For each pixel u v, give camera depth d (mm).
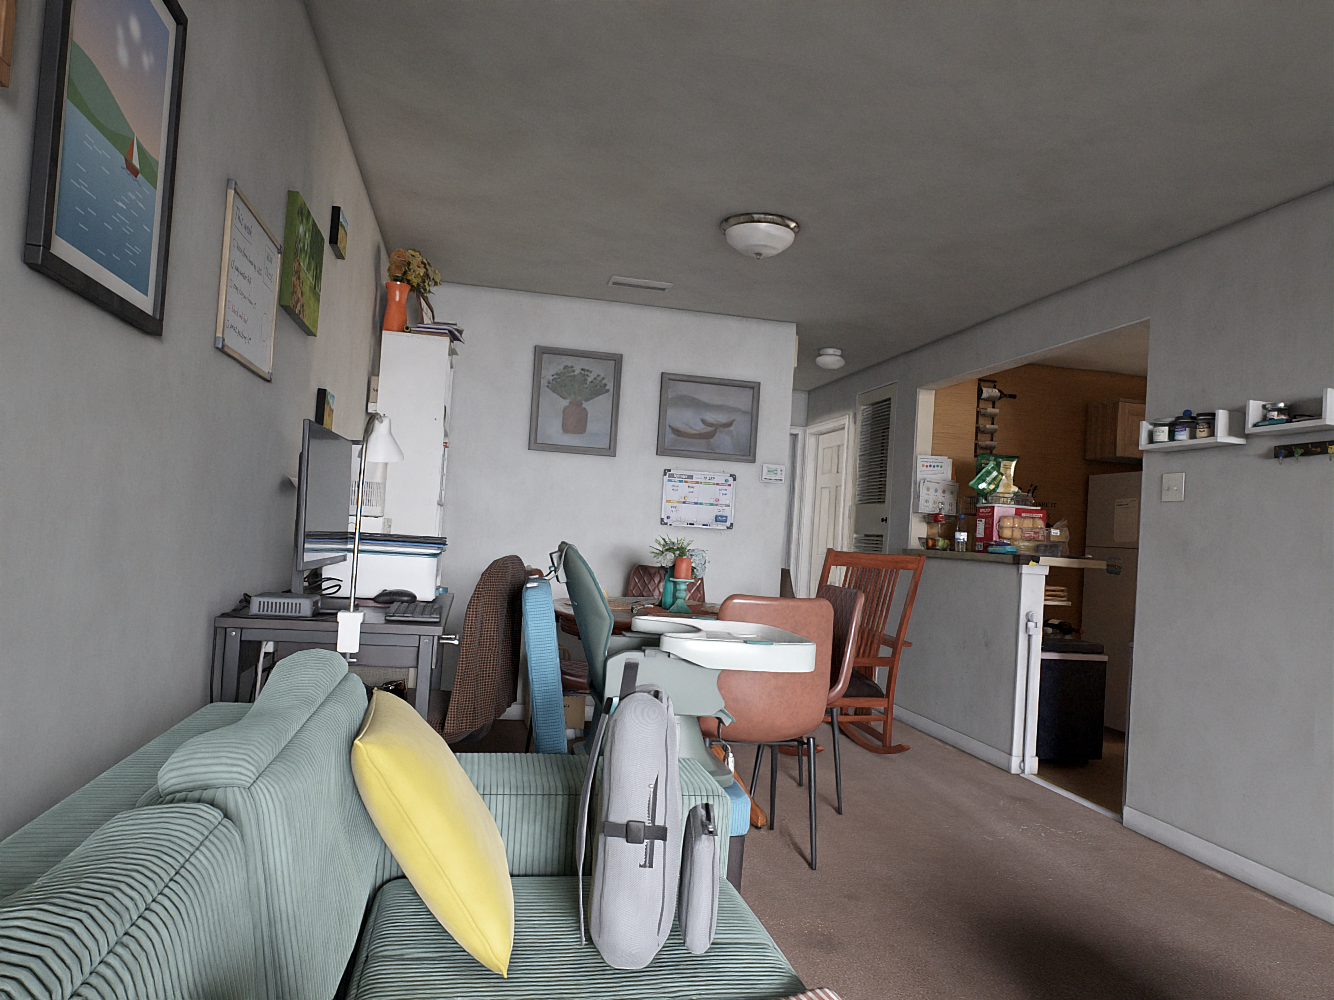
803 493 7896
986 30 2317
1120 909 2909
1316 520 3065
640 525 5323
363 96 2908
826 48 2450
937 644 5482
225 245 1833
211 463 1864
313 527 2024
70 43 1115
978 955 2508
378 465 3219
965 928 2683
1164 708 3672
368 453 2152
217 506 1929
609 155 3241
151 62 1370
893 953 2486
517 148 3232
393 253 4194
